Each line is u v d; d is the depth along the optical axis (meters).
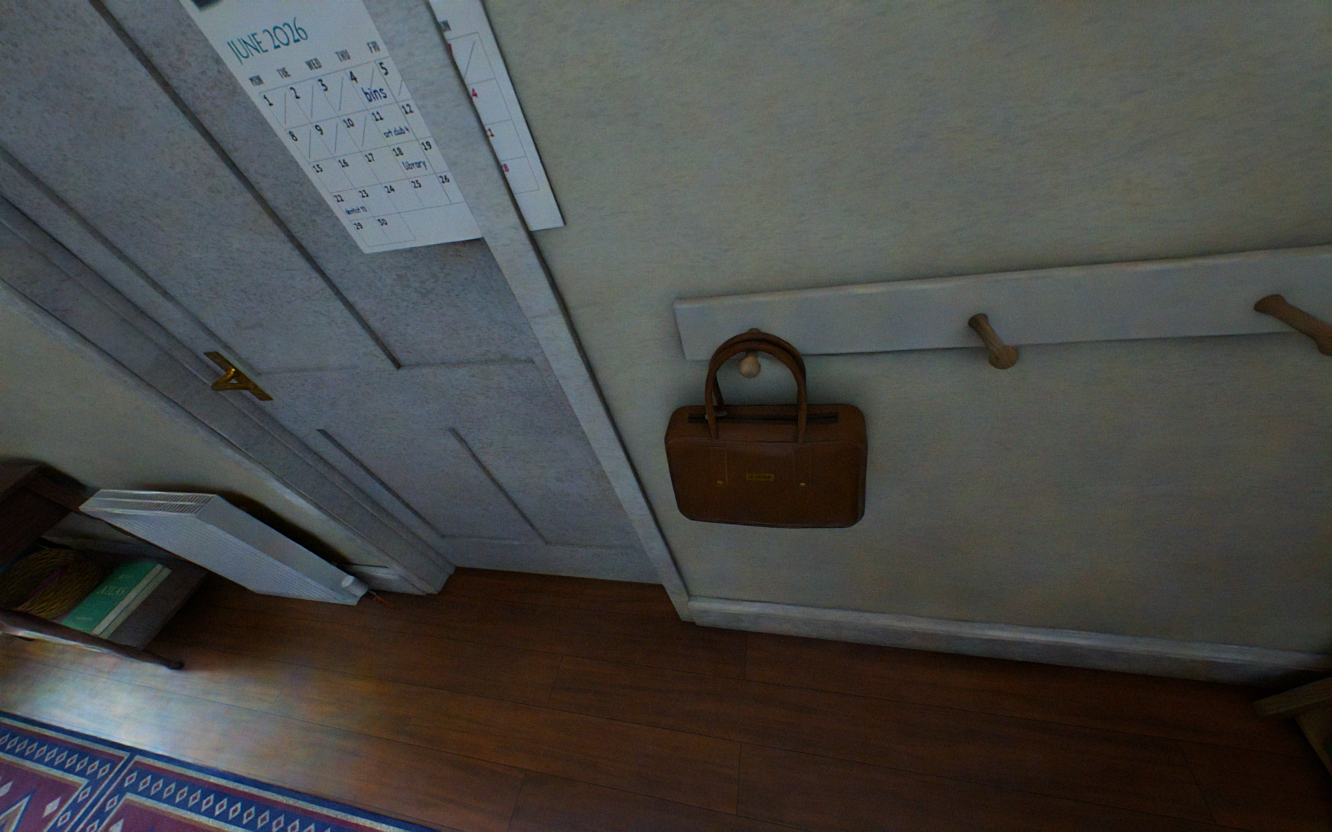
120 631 1.627
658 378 0.675
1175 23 0.324
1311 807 0.920
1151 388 0.547
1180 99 0.353
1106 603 0.939
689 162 0.447
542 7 0.378
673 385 0.681
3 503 1.304
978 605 1.043
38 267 0.795
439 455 1.169
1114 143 0.380
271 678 1.575
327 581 1.468
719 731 1.209
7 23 0.563
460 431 1.069
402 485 1.334
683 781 1.149
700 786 1.136
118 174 0.700
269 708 1.500
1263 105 0.348
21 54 0.589
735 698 1.256
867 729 1.150
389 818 1.214
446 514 1.434
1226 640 0.969
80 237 0.794
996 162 0.404
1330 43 0.319
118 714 1.594
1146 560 0.805
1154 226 0.420
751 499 0.648
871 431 0.682
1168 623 0.957
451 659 1.495
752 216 0.476
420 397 0.974
